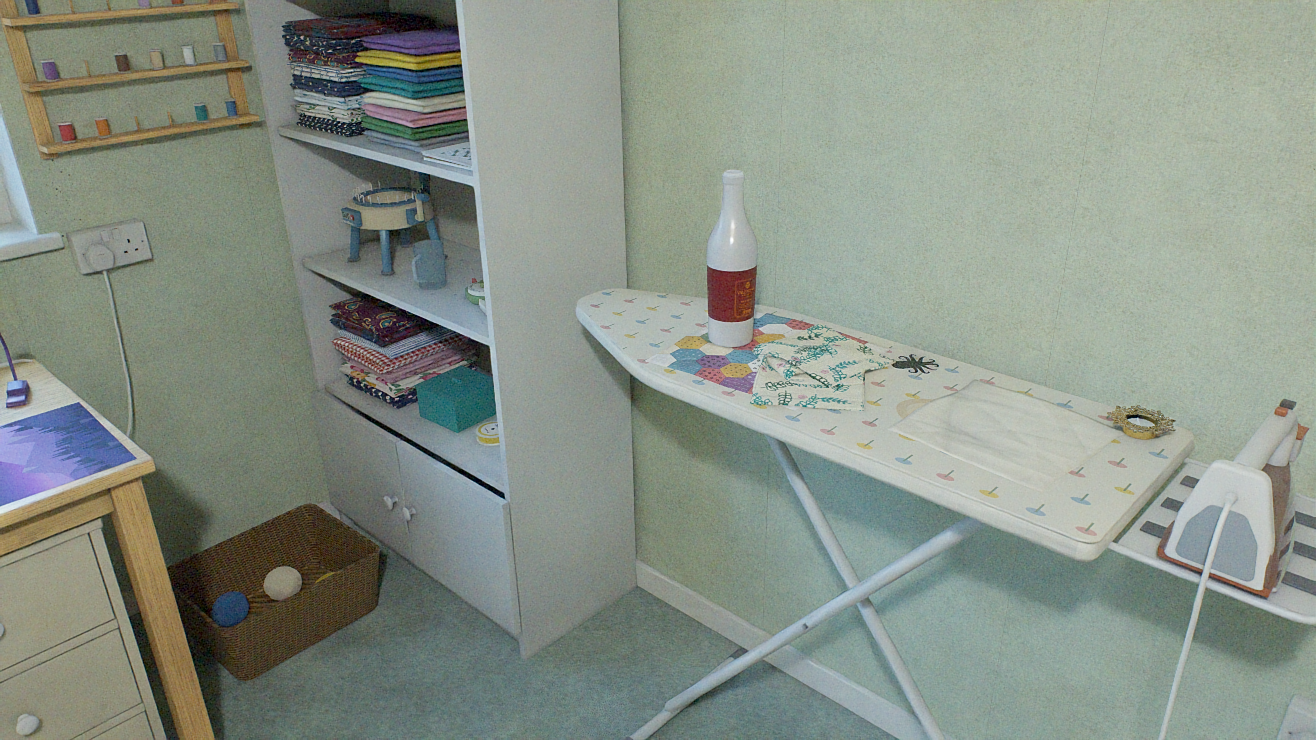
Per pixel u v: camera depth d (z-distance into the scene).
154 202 2.163
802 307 1.816
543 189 1.859
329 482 2.623
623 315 1.746
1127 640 1.573
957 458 1.273
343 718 2.066
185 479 2.398
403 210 2.233
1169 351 1.381
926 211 1.574
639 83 1.918
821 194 1.705
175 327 2.275
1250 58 1.200
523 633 2.183
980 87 1.447
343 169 2.396
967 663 1.818
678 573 2.345
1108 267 1.402
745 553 2.152
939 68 1.481
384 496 2.408
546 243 1.903
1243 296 1.292
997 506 1.171
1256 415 1.328
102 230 2.070
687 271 1.994
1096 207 1.386
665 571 2.379
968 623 1.786
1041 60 1.373
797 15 1.622
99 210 2.086
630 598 2.412
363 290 2.214
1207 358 1.348
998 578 1.708
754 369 1.529
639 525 2.392
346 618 2.320
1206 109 1.251
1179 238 1.323
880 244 1.654
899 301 1.665
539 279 1.917
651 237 2.035
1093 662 1.630
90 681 1.683
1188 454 1.309
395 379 2.375
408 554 2.421
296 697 2.124
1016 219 1.474
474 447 2.216
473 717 2.062
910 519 1.801
